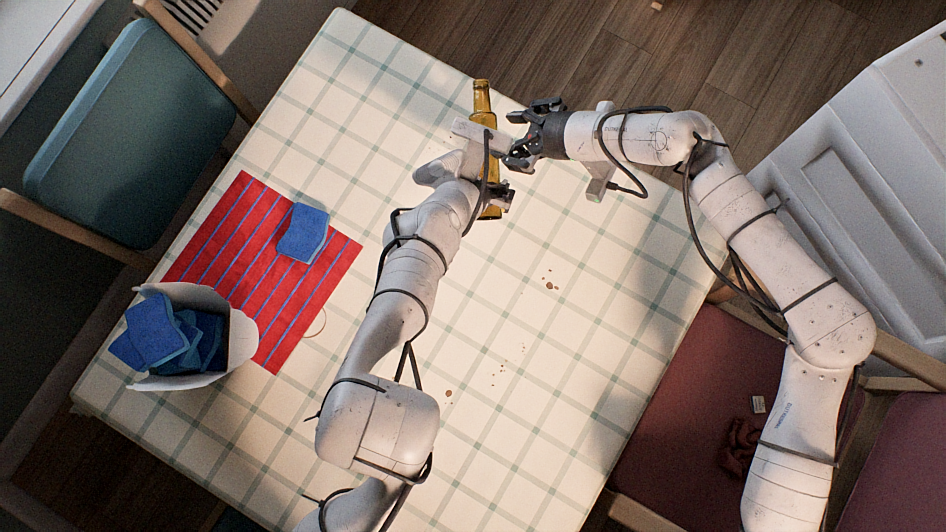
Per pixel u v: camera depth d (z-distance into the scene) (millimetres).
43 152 1181
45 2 1322
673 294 1274
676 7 2205
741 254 883
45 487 1943
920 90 1212
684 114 922
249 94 1809
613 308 1271
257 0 1625
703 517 1466
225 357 1262
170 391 1253
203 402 1249
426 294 797
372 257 1296
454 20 2206
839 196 1490
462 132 1029
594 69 2167
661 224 1300
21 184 1445
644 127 932
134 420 1244
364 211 1314
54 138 1185
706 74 2159
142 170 1351
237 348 1179
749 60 2166
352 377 656
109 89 1214
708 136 933
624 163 1327
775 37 2180
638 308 1270
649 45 2180
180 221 2055
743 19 2194
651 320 1266
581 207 1309
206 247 1303
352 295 1283
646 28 2192
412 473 649
